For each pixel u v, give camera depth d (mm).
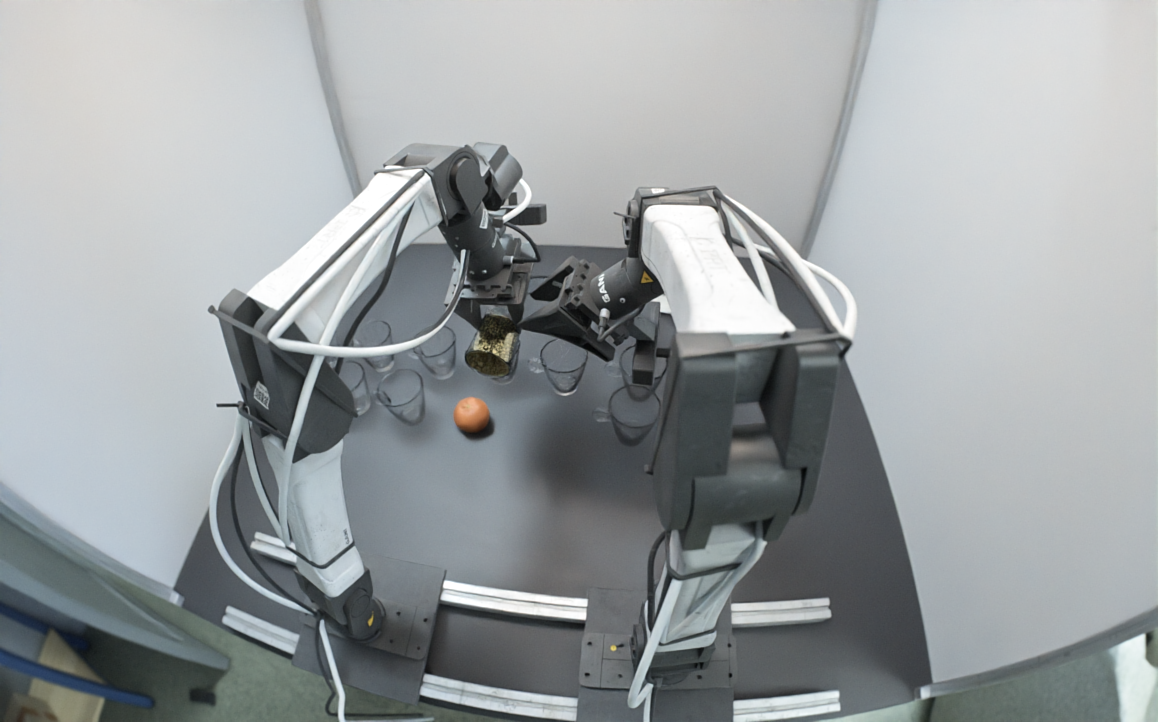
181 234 548
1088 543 237
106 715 671
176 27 414
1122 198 212
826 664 465
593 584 576
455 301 430
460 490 682
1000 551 368
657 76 828
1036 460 339
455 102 904
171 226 523
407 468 708
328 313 306
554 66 833
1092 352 269
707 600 287
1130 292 215
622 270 471
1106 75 190
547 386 834
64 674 495
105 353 418
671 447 232
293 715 888
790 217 1033
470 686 449
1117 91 182
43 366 311
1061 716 360
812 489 228
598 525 641
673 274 308
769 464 231
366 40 789
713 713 414
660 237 337
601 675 450
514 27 773
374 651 466
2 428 242
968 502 450
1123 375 225
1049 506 305
